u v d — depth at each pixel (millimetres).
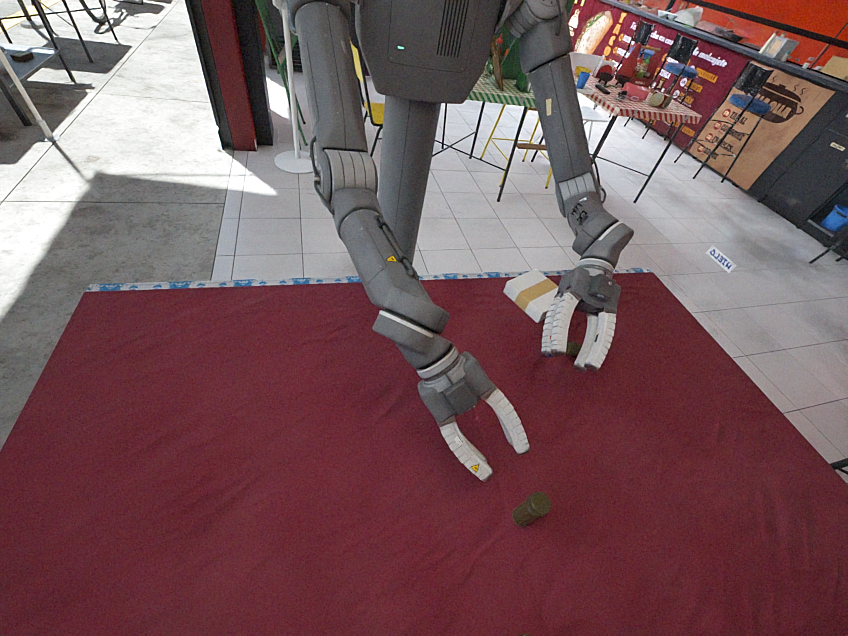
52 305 1523
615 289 616
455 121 3759
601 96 2514
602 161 3714
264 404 617
